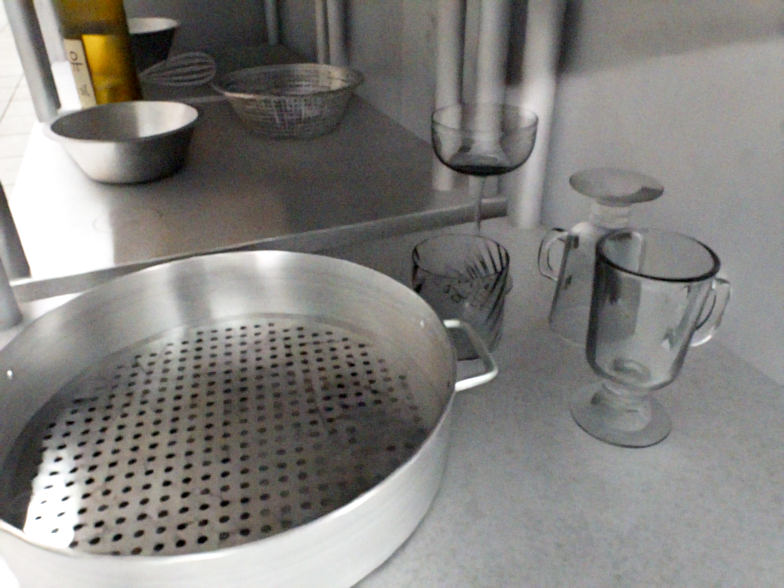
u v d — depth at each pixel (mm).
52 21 1618
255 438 449
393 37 1096
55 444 445
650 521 393
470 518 396
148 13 1756
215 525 385
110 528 384
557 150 721
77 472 423
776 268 489
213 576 305
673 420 470
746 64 478
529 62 666
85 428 459
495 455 441
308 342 549
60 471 423
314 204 827
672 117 555
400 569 365
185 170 942
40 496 405
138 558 292
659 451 443
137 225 775
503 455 441
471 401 491
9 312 581
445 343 447
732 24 483
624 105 607
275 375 520
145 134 1000
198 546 372
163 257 704
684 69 533
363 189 871
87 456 435
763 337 512
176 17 1786
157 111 996
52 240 741
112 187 885
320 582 335
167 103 991
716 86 507
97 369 519
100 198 851
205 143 1054
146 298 542
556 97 703
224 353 538
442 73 789
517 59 759
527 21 656
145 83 1437
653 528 388
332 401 482
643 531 386
